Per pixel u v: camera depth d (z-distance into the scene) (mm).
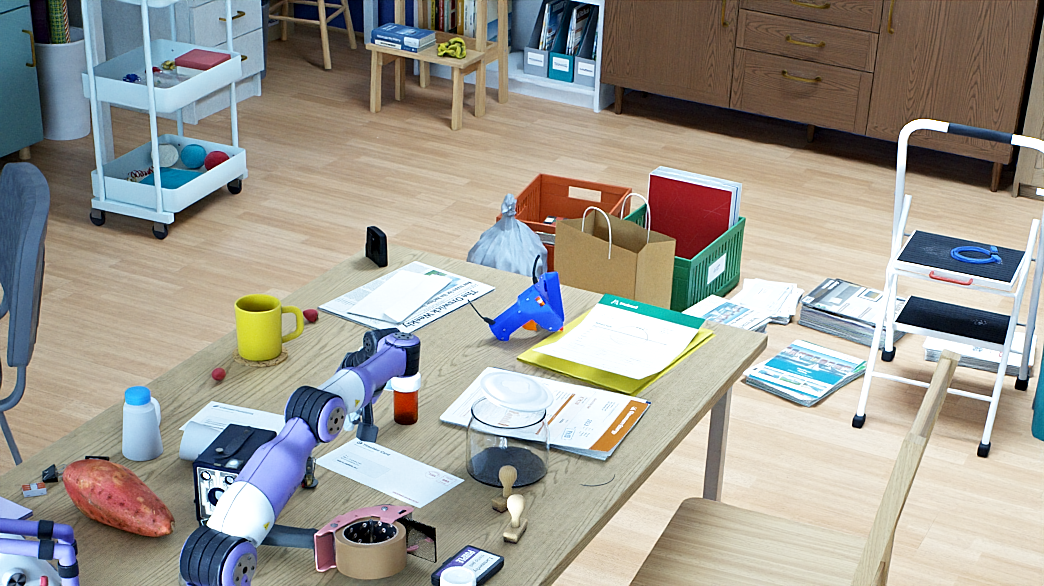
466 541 2598
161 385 2954
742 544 3193
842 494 4275
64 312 4846
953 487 4343
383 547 2445
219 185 5474
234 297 5006
